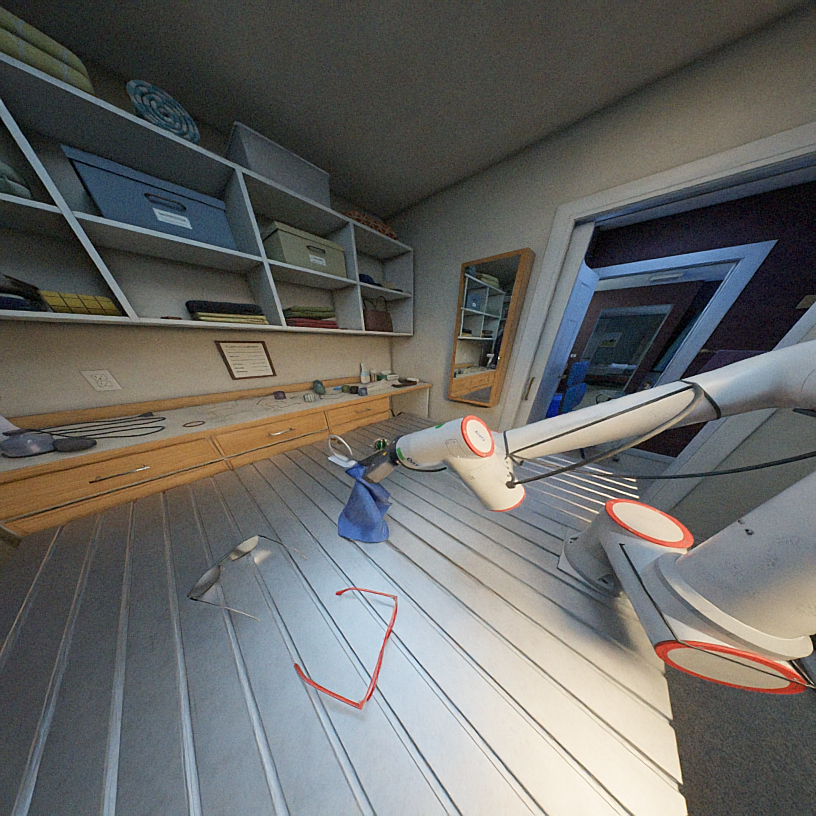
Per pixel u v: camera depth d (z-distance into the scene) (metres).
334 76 0.725
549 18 0.590
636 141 0.797
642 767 0.252
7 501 0.599
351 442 1.060
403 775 0.246
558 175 0.952
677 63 0.680
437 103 0.802
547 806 0.230
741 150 0.679
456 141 0.952
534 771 0.249
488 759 0.256
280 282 1.265
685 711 0.640
